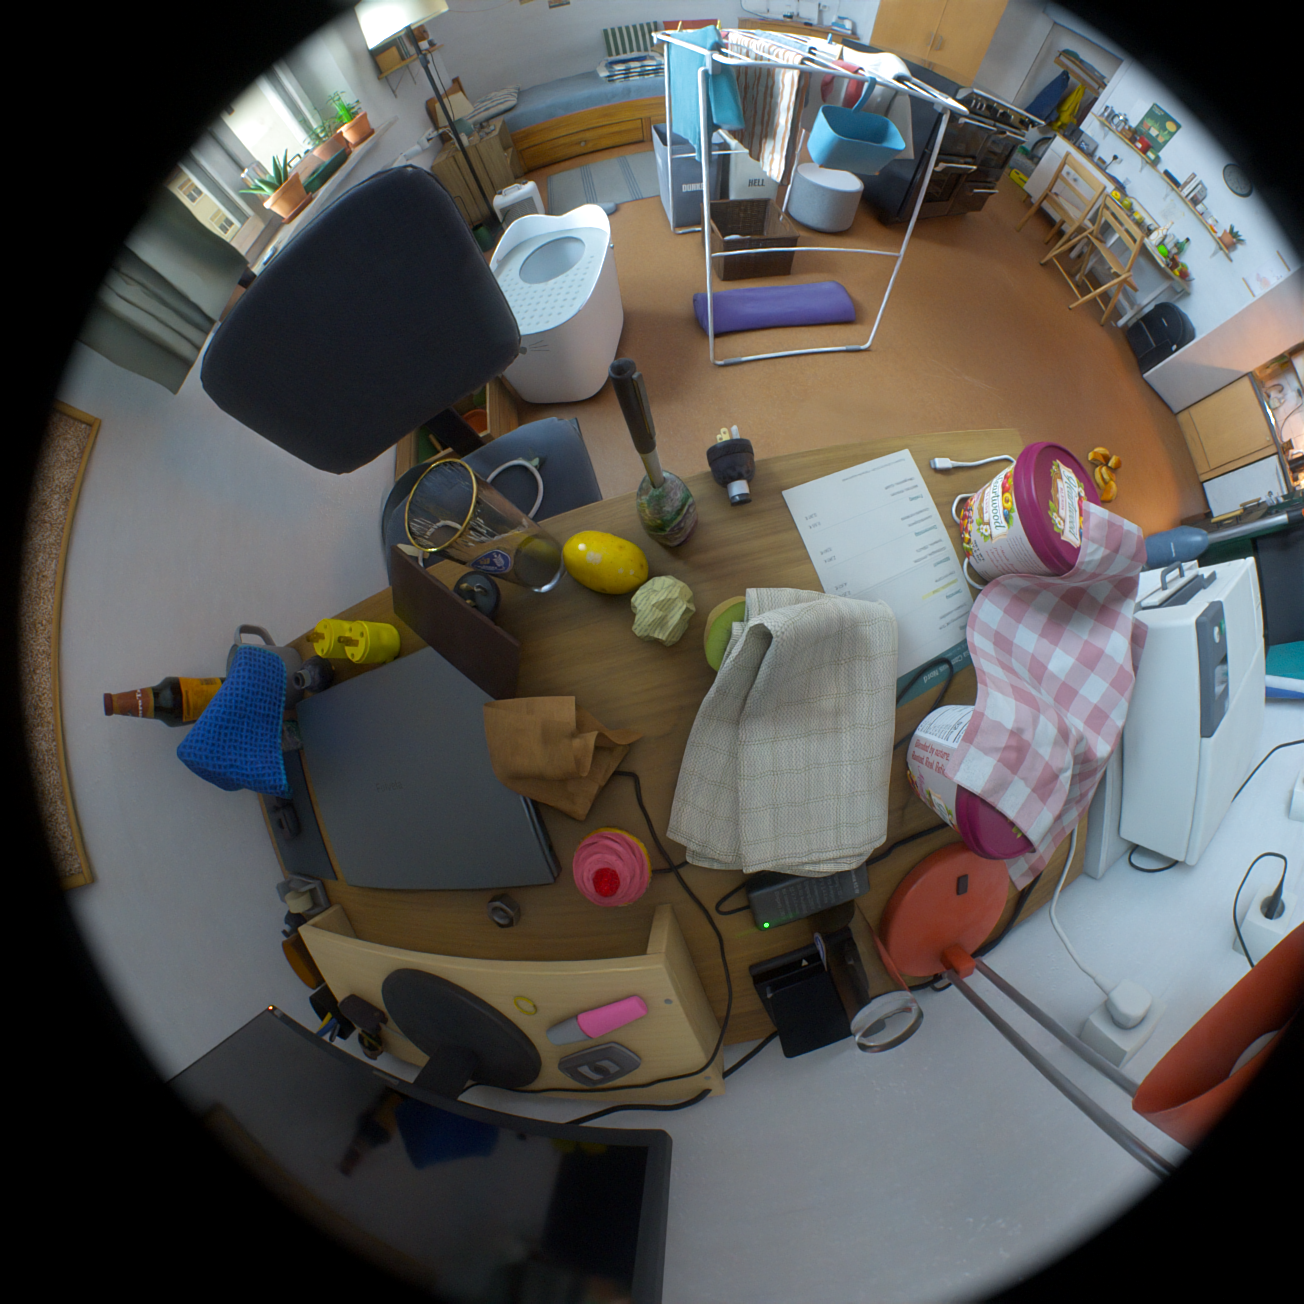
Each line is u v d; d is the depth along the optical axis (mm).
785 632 230
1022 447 334
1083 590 258
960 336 1135
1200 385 778
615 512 325
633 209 1170
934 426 1104
